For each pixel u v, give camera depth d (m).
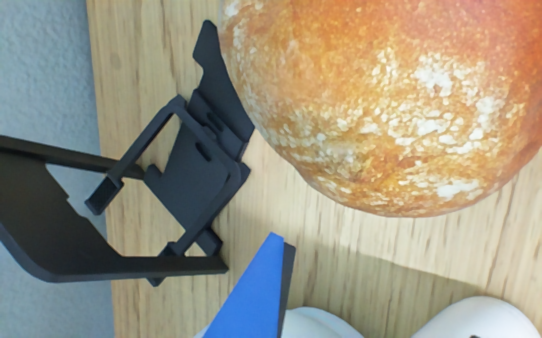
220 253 0.337
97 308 0.444
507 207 0.227
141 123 0.346
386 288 0.273
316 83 0.177
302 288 0.306
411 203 0.196
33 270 0.221
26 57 0.352
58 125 0.377
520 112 0.177
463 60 0.168
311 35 0.174
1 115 0.353
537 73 0.174
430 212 0.203
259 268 0.079
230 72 0.208
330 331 0.279
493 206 0.230
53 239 0.240
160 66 0.321
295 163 0.202
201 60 0.299
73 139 0.387
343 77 0.173
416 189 0.191
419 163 0.184
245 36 0.193
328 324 0.292
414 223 0.253
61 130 0.380
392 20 0.167
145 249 0.381
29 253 0.223
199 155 0.317
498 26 0.166
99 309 0.445
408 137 0.178
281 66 0.182
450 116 0.174
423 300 0.262
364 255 0.275
